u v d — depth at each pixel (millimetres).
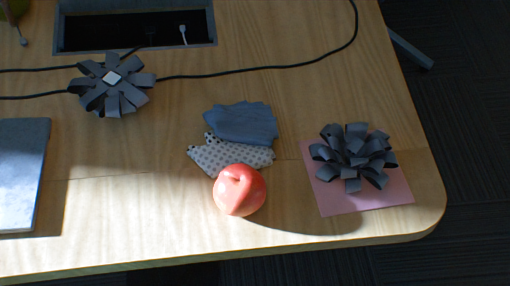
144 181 996
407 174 1013
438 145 1970
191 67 1149
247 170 924
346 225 954
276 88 1122
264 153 1005
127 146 1037
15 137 1023
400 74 1147
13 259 912
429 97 2090
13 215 936
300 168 1016
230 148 1009
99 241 931
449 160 1936
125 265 920
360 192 988
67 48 1323
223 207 922
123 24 1314
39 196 969
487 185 1883
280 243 933
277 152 1035
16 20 1210
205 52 1173
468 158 1941
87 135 1049
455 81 2134
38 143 1016
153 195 980
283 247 937
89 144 1038
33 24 1205
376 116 1086
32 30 1196
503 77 2147
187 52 1172
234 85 1124
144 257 916
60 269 904
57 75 1129
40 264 908
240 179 918
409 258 1732
